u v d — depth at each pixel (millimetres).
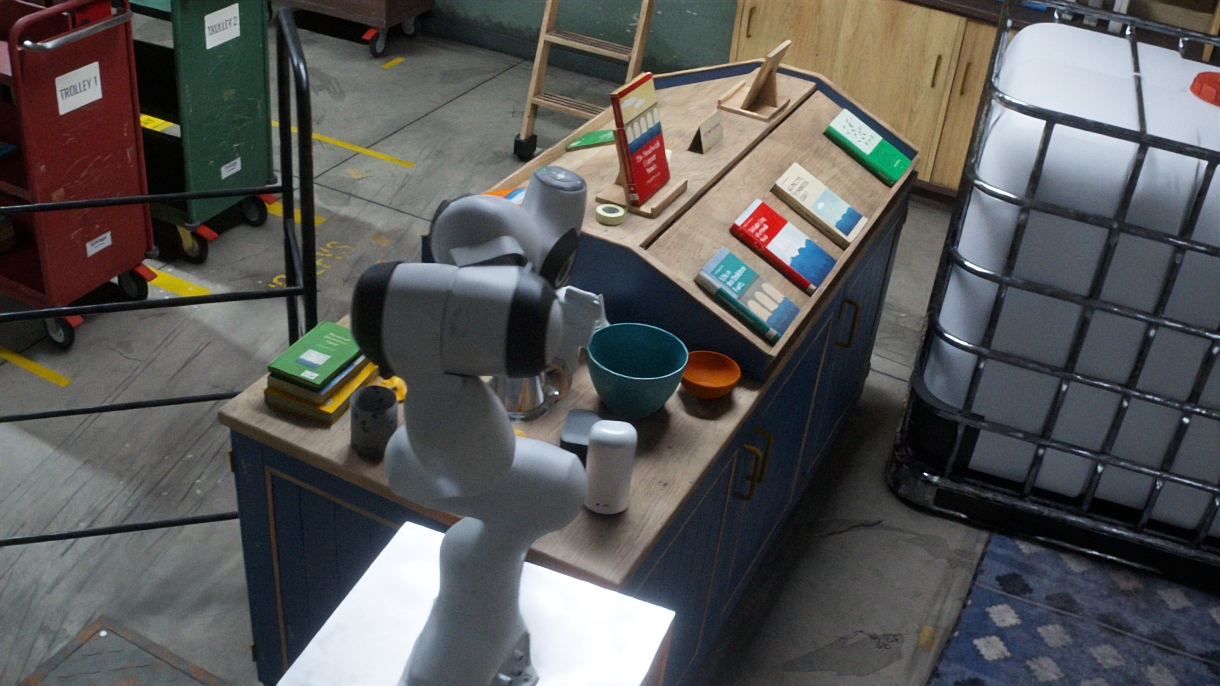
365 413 2040
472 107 5463
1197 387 2928
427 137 5159
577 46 4773
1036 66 3117
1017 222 2901
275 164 4840
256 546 2325
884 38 4745
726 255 2508
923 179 4945
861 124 3180
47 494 3136
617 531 1992
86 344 3713
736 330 2346
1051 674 2903
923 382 3314
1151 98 2986
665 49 5660
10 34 3077
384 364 1259
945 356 3197
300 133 2363
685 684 2666
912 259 4624
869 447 3618
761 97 3059
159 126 5062
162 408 3484
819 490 3432
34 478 3182
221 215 4459
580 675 1718
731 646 2916
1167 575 3217
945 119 4792
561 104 4868
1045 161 2822
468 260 1260
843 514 3354
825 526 3307
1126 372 3001
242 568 2987
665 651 1854
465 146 5113
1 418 3034
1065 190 2833
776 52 2954
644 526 2007
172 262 4157
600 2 5700
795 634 2964
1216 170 2735
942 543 3284
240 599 2900
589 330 1808
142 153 3664
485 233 1281
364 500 2104
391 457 1512
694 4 5487
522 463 1488
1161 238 2769
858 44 4806
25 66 3156
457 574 1571
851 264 2810
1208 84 2988
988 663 2921
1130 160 2764
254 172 4242
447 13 6120
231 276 4112
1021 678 2886
